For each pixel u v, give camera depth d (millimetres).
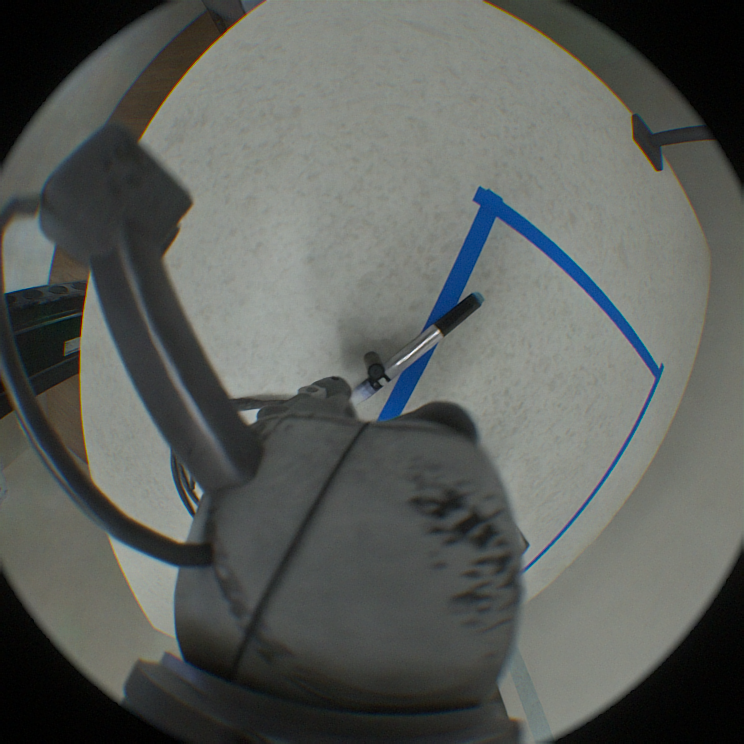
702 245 166
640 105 269
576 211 158
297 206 150
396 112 133
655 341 201
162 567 247
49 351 302
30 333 231
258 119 127
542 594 389
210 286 159
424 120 135
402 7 85
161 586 267
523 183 152
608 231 163
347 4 82
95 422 179
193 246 150
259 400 181
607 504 276
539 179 150
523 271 172
